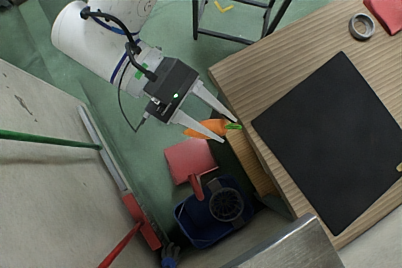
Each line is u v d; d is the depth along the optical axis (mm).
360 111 715
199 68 1633
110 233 902
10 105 722
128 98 1617
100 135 1467
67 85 1626
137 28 418
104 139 1495
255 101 721
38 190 644
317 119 713
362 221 692
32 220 559
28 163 664
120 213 1102
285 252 454
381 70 731
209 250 1306
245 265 452
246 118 717
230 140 1374
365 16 729
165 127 1601
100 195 1011
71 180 850
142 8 385
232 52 1643
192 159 1578
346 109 715
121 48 424
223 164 1582
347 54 735
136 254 1006
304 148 706
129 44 386
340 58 729
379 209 694
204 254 1289
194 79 487
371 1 729
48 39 1654
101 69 438
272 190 1351
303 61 732
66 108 1168
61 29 403
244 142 1373
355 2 750
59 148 891
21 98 807
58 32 407
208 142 1593
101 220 895
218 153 1588
